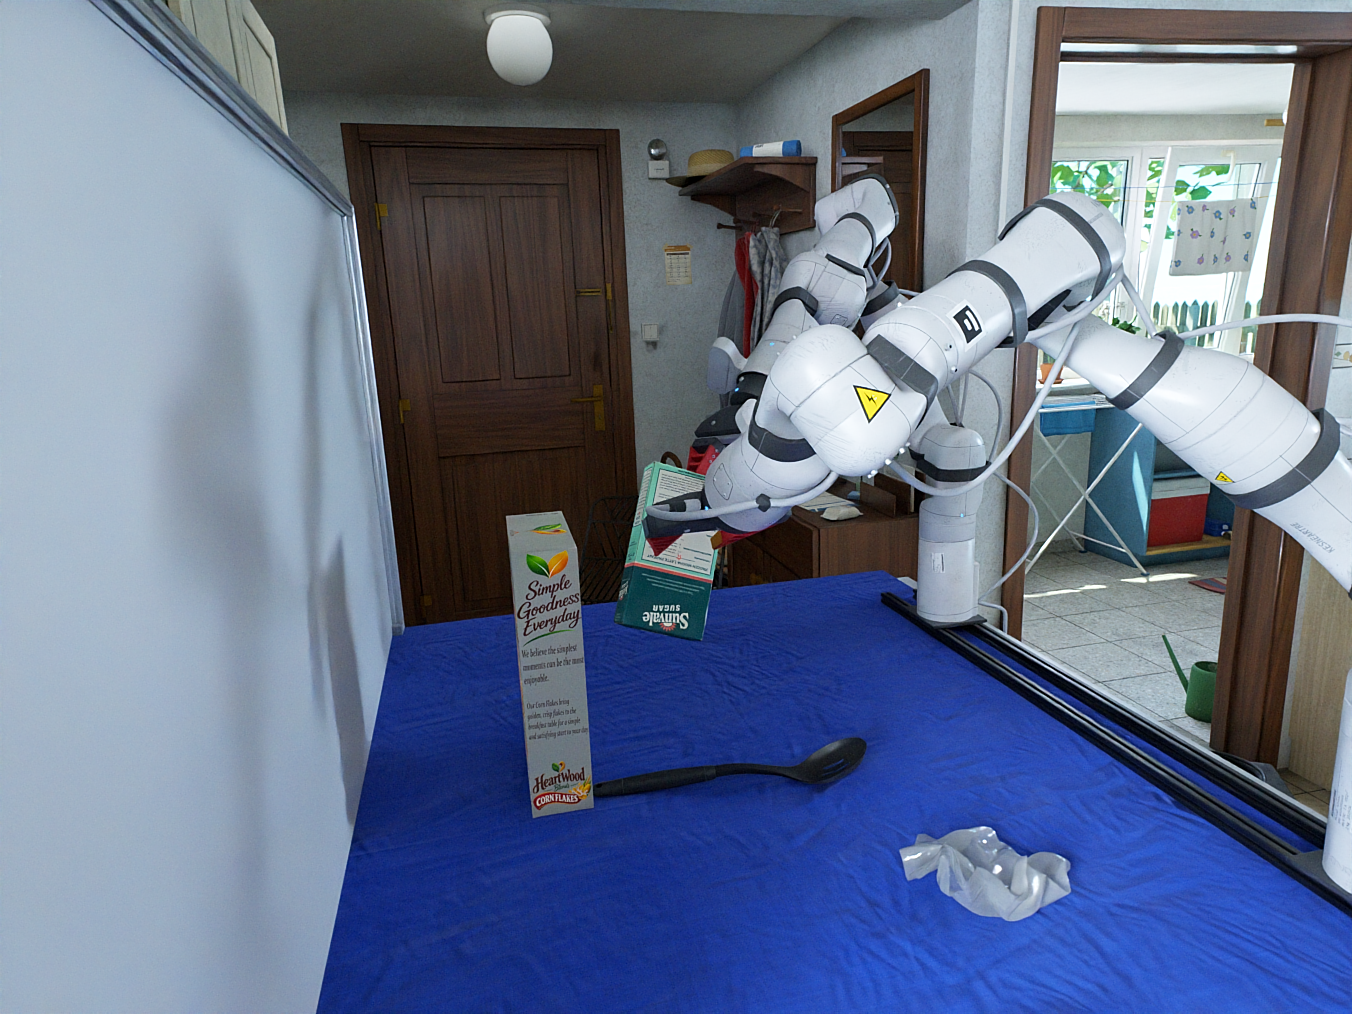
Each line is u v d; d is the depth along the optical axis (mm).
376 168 3049
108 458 412
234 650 583
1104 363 764
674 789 1038
